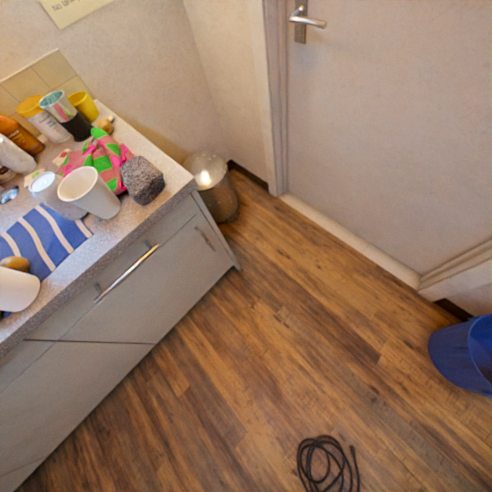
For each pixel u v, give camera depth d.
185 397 1.087
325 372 1.029
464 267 0.820
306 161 1.185
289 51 0.820
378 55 0.630
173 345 1.213
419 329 1.039
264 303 1.228
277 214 1.485
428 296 1.061
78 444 1.078
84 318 0.648
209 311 1.264
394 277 1.166
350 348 1.055
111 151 0.643
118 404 1.128
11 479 0.856
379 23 0.580
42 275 0.518
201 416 1.039
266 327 1.168
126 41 0.863
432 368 0.965
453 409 0.893
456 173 0.693
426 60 0.563
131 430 1.065
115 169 0.604
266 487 0.888
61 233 0.572
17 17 0.656
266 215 1.497
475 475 0.803
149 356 1.210
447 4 0.477
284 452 0.927
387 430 0.900
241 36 0.828
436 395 0.922
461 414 0.882
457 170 0.685
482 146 0.600
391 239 1.120
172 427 1.040
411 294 1.114
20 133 0.719
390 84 0.657
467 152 0.634
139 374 1.176
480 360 0.945
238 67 0.951
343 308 1.142
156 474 0.971
